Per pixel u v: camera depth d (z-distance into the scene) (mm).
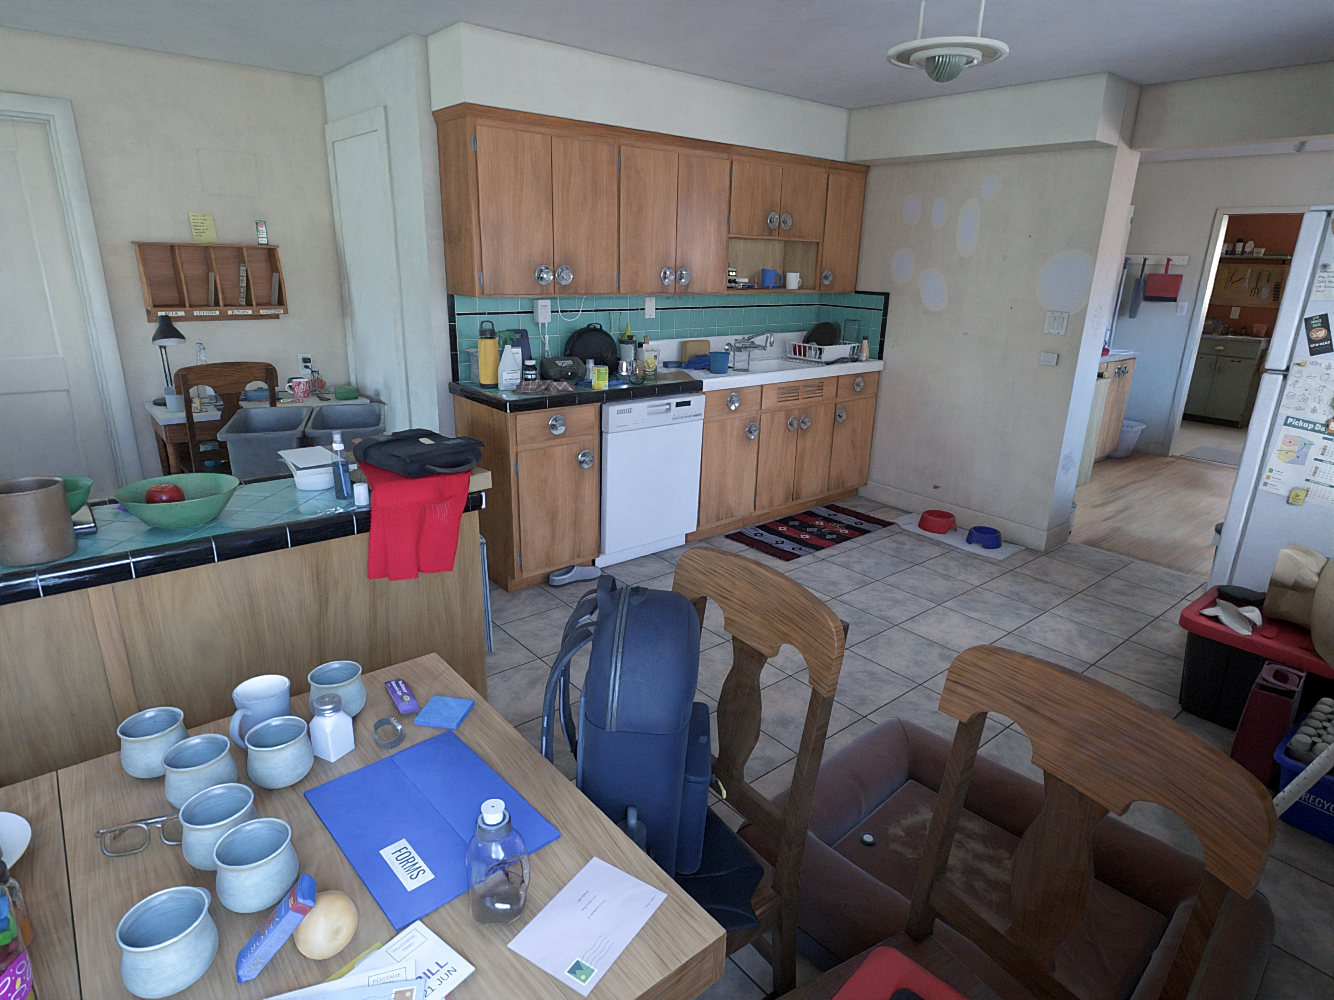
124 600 1551
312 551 1769
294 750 1121
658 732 1180
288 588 1755
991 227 4176
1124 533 4598
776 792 2282
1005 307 4195
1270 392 2760
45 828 1047
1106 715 1005
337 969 856
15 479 1521
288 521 1754
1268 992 1695
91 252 3564
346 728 1208
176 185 3720
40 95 3334
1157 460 6376
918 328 4623
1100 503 5169
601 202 3548
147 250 3703
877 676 2935
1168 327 6334
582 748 1236
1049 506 4201
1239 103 3380
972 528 4353
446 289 3493
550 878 988
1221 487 5637
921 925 1259
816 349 4747
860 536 4417
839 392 4652
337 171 4063
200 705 1695
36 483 1540
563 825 1080
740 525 4490
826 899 1676
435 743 1241
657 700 1172
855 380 4721
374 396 4236
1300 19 2629
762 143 4077
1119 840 1838
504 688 2780
